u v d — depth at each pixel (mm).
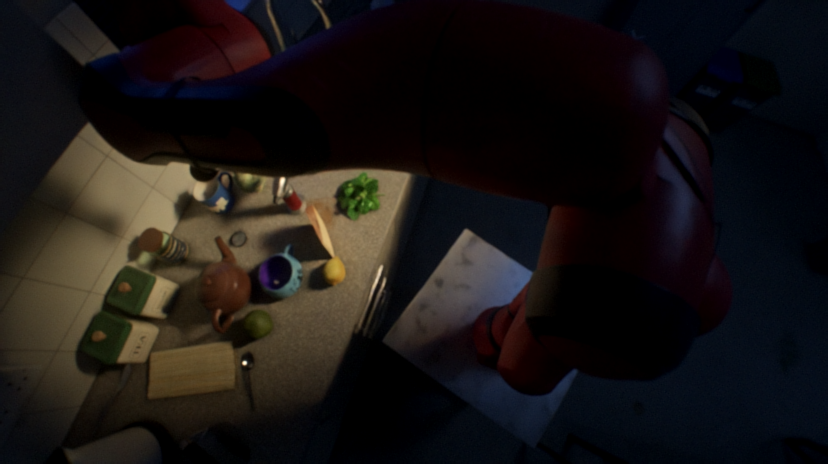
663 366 139
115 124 202
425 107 144
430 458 1360
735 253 1682
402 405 1458
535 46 120
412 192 1319
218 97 157
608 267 153
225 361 697
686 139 171
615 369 151
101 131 212
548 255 192
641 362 139
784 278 1607
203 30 238
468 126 139
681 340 135
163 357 698
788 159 1944
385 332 1596
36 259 510
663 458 1299
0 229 269
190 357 700
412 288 1678
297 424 652
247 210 857
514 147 135
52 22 432
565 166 131
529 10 131
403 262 1733
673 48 1628
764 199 1819
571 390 1449
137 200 701
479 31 128
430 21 138
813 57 1616
